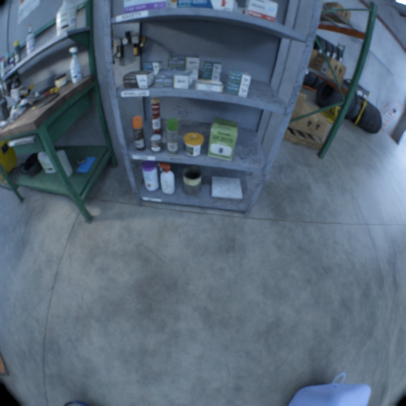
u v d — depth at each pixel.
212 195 1.303
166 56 0.901
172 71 0.709
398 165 3.292
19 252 0.816
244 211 1.426
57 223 1.104
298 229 1.365
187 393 0.577
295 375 0.637
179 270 1.074
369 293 0.958
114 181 1.467
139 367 0.641
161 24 0.732
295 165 1.925
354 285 1.030
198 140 0.959
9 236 0.848
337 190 1.766
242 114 1.204
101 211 1.258
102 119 1.188
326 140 1.945
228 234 1.281
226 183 1.386
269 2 0.383
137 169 1.590
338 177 1.941
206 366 0.707
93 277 0.931
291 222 1.404
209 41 0.829
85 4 0.463
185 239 1.218
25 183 1.030
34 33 0.412
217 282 1.052
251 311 0.944
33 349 0.393
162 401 0.515
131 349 0.705
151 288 0.973
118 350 0.679
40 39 0.516
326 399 0.288
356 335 0.734
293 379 0.618
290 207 1.508
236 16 0.438
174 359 0.716
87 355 0.588
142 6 0.405
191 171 1.302
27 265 0.790
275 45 0.799
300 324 0.876
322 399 0.309
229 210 1.417
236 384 0.632
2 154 0.847
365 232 1.404
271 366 0.703
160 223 1.272
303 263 1.171
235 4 0.440
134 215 1.283
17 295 0.589
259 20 0.438
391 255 1.205
